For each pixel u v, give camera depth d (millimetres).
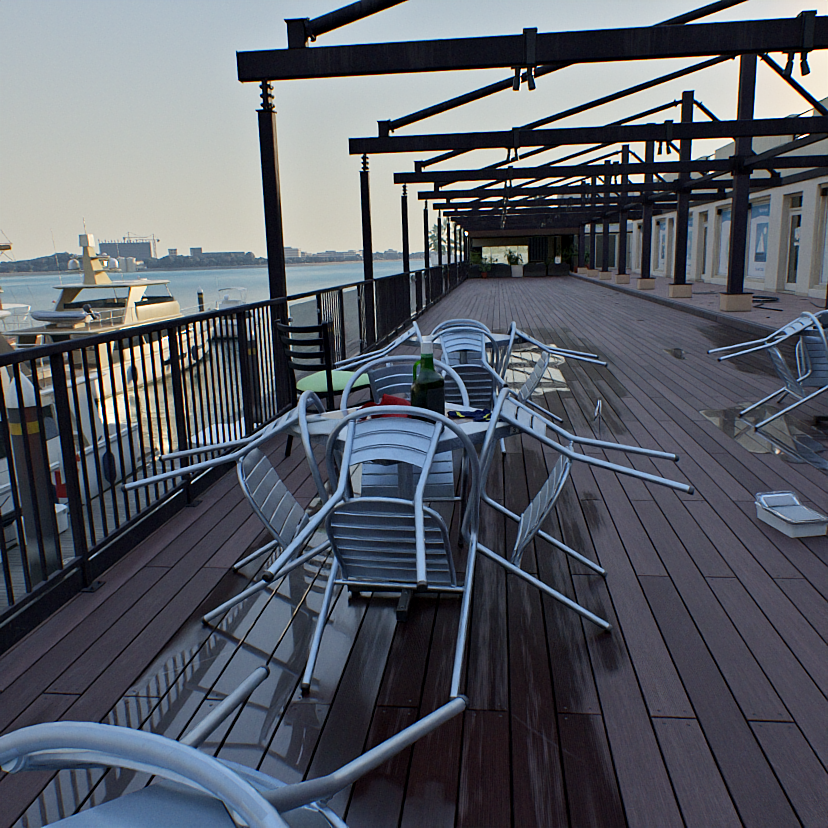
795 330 5530
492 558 2727
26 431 2800
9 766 847
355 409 3125
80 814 865
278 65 5815
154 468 3846
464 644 2412
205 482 4512
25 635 2793
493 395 5519
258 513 2809
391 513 2365
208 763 766
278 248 6107
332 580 2642
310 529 2168
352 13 5679
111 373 3427
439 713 1321
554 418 6025
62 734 814
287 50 5785
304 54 5777
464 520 2714
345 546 2524
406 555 2507
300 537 2130
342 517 2421
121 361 3521
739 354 5588
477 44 5629
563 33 5549
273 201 6032
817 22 5355
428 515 2322
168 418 4005
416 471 3312
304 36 5747
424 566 1974
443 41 5650
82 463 3191
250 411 5288
